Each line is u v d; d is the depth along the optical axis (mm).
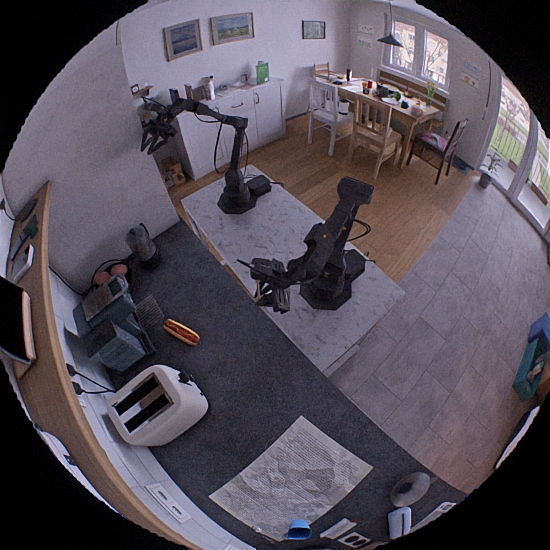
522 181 2166
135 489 340
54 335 277
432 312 1780
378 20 2195
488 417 1208
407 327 1732
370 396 1483
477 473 878
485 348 1550
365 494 509
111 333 607
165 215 1061
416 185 2623
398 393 1473
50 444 115
